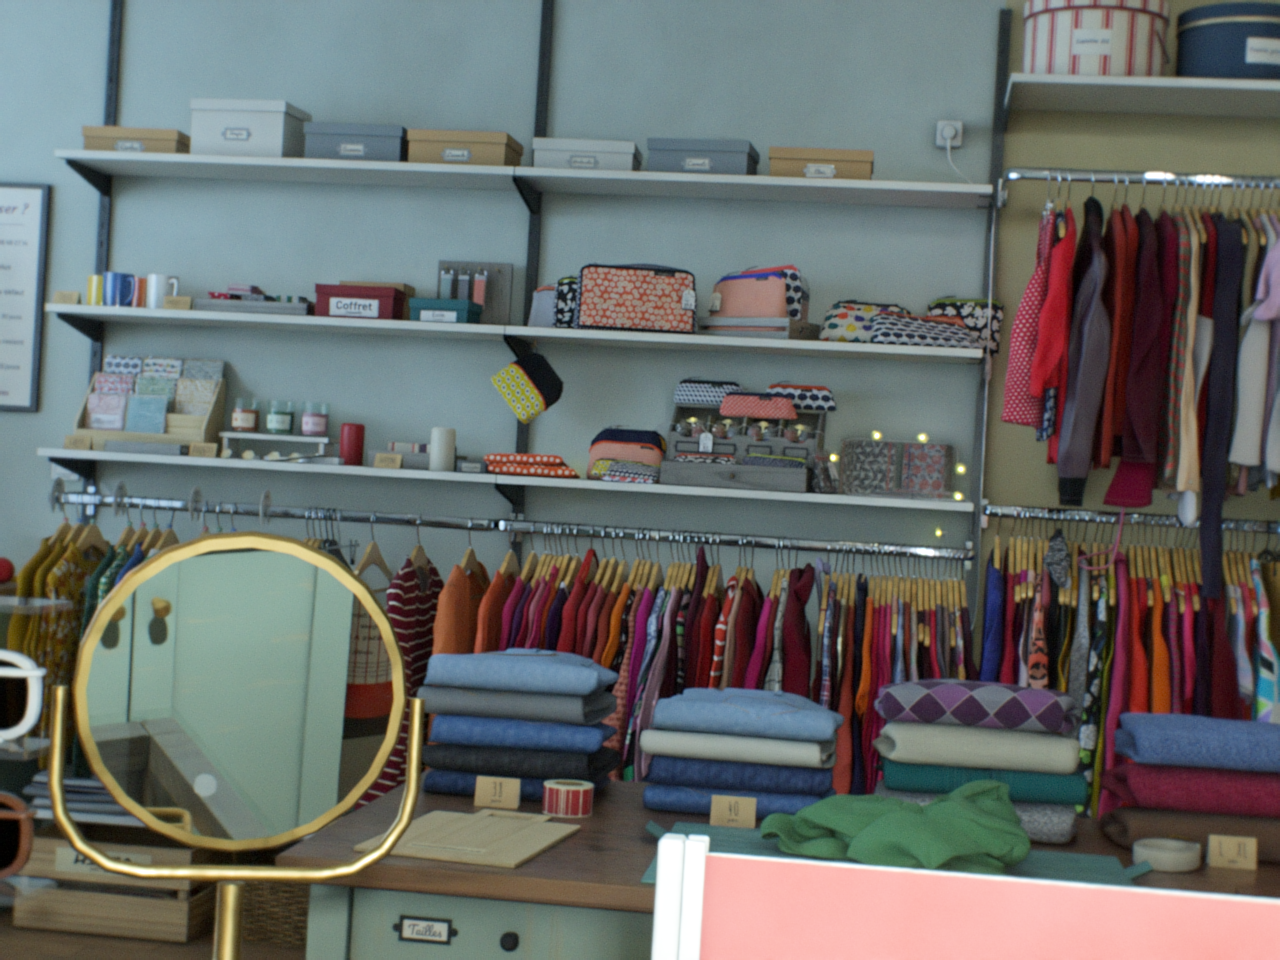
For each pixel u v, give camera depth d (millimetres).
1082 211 5148
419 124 5386
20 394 5519
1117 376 4670
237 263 5454
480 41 5364
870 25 5223
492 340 5358
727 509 5271
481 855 2476
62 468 5505
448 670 2938
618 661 4792
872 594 4860
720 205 5275
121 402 5369
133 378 5412
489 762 2927
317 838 2555
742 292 5056
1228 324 4586
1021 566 4826
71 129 5519
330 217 5419
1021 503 5168
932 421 5199
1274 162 5084
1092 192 4856
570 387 5329
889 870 584
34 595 5054
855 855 2546
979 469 5169
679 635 4763
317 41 5425
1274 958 569
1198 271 4759
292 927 5074
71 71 5520
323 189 5422
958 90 5192
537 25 5343
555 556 5031
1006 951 579
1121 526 4795
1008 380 4719
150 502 5181
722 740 2880
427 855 2463
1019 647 4731
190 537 5471
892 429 5213
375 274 5402
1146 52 4809
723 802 2834
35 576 4997
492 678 2929
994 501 5177
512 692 2942
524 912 2442
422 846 2509
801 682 4729
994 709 2821
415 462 5198
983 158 5183
